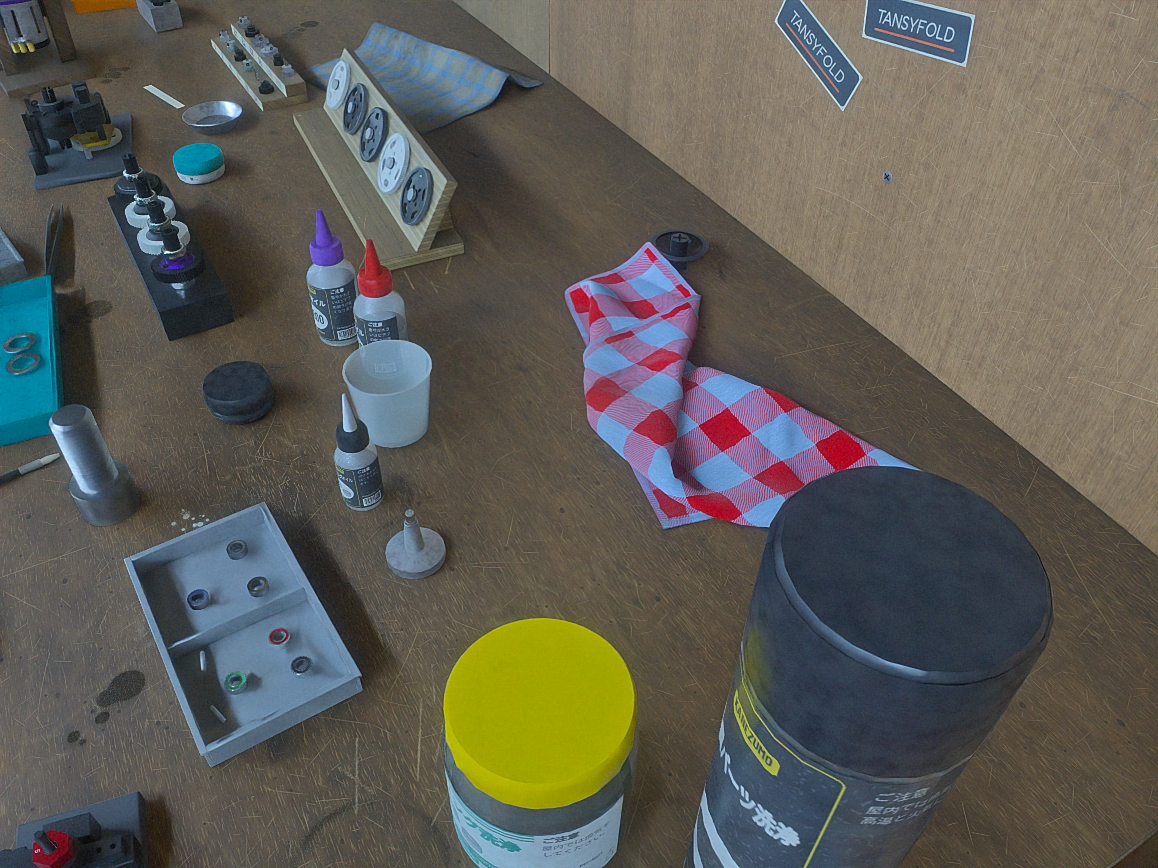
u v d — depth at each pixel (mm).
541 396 561
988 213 508
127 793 373
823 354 597
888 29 527
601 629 439
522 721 302
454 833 366
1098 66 424
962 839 367
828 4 563
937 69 507
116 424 535
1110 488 493
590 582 459
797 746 220
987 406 554
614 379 548
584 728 301
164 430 532
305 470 511
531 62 943
